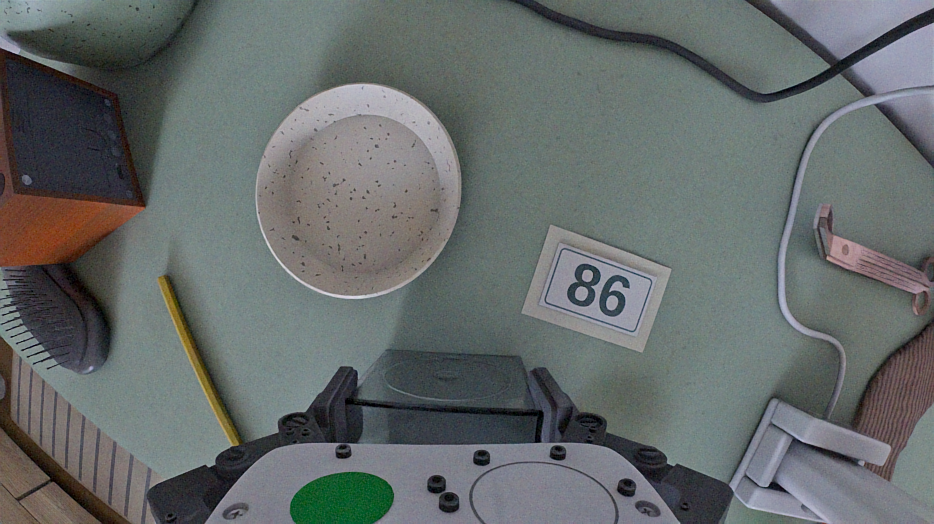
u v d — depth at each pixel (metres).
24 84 0.132
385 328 0.211
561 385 0.210
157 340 0.218
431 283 0.208
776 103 0.191
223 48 0.200
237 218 0.209
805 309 0.201
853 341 0.201
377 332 0.211
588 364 0.209
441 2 0.194
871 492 0.127
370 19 0.196
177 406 0.221
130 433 0.225
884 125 0.187
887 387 0.198
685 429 0.210
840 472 0.149
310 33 0.198
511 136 0.200
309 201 0.201
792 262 0.199
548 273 0.205
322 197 0.201
